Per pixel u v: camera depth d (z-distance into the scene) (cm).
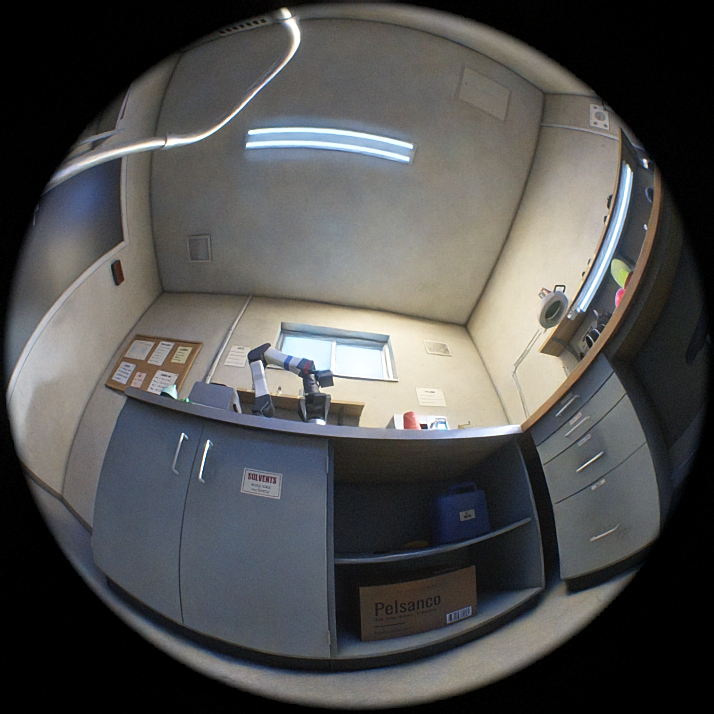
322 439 68.3
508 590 44.1
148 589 15.7
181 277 183.4
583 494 40.3
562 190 89.2
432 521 77.3
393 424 100.1
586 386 52.3
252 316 186.7
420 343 202.0
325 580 38.4
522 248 148.6
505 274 173.9
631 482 21.8
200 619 17.2
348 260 189.5
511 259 164.2
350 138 115.2
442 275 199.4
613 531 19.0
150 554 25.9
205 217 147.3
